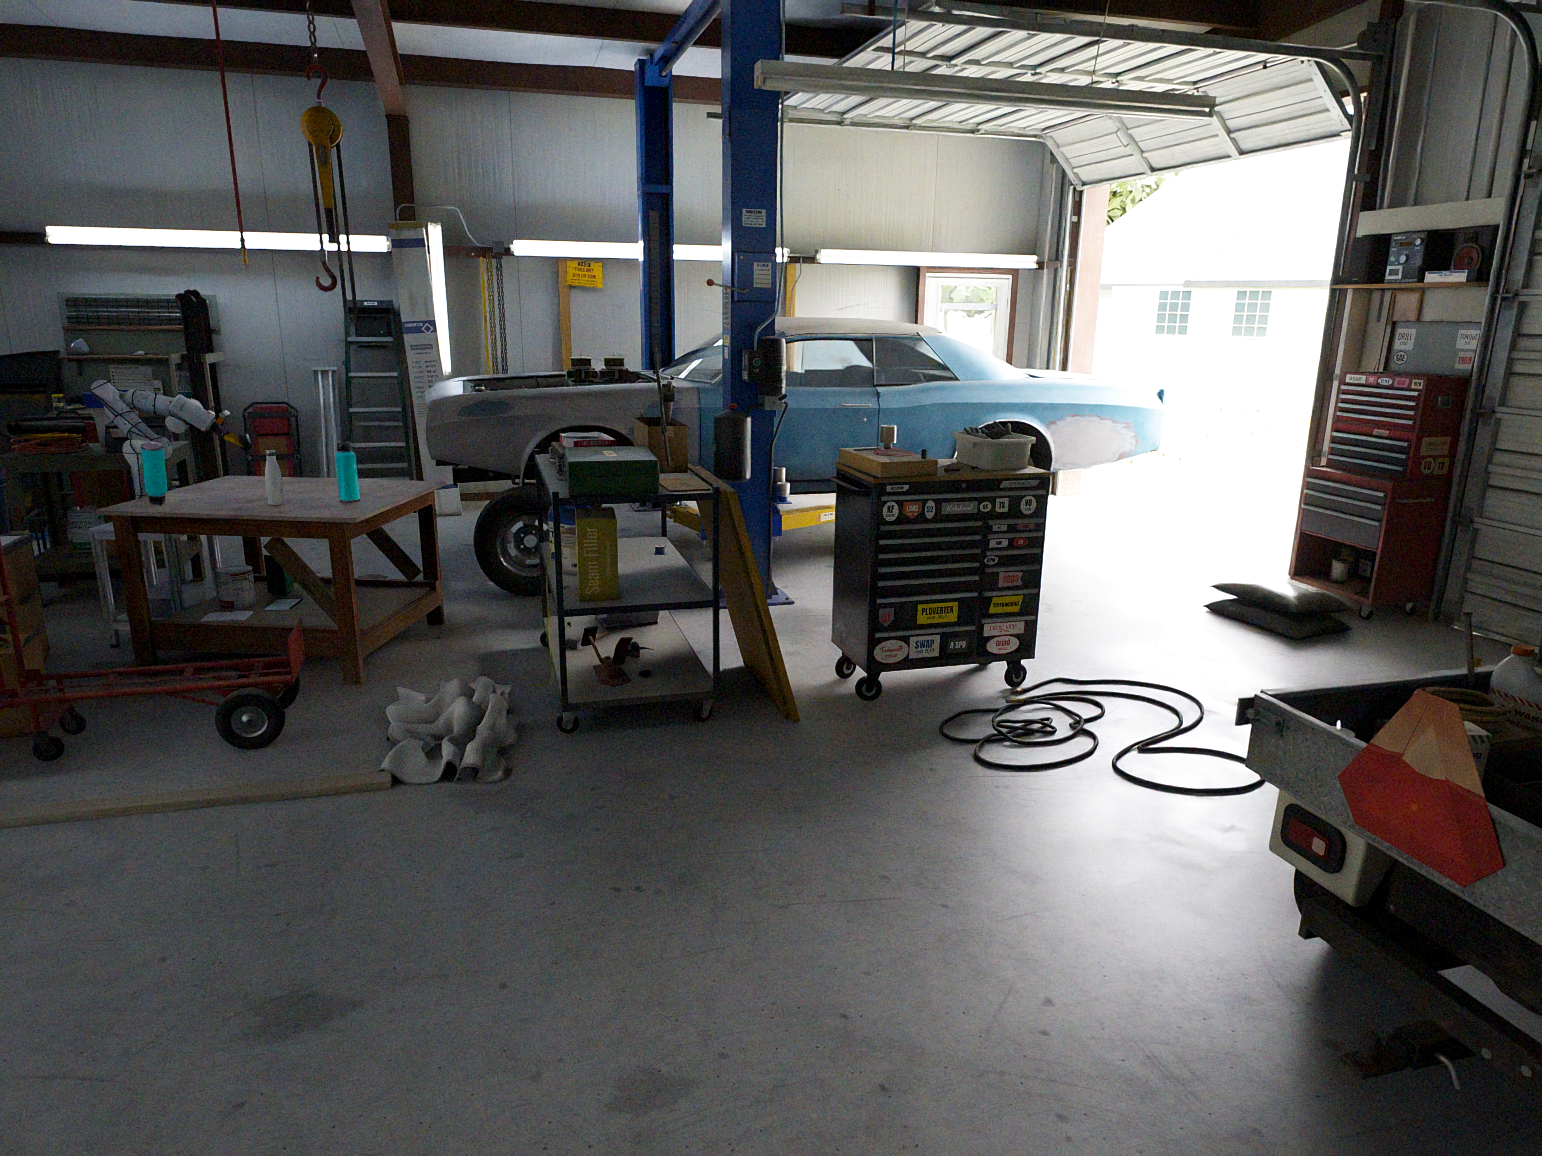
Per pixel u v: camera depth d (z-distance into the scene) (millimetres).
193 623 4791
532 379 7626
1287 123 6647
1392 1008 2624
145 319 8178
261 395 8596
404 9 6884
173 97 7890
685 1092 2313
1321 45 6815
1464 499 5736
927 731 4318
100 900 3025
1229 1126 2236
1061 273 9589
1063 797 3745
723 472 5691
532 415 6177
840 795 3738
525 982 2682
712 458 6570
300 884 3121
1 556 3906
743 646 4902
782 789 3779
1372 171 6403
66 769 3867
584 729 4294
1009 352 10166
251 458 8555
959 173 9756
